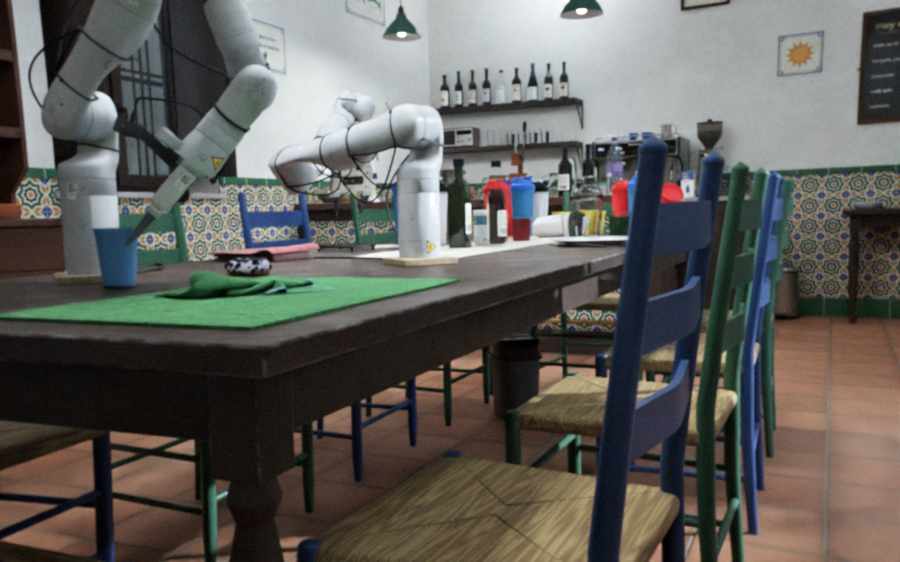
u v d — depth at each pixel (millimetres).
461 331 1328
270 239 5322
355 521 1138
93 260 1516
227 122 1405
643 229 847
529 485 1265
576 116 6887
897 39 5919
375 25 6526
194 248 4694
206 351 797
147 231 2424
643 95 6649
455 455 1413
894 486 2587
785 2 6184
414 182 1779
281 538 2244
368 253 2327
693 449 2960
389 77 6743
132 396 918
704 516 1563
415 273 1577
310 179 2067
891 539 2197
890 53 5941
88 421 948
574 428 1645
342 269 1726
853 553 2109
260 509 860
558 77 6921
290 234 5517
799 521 2307
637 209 849
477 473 1325
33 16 3796
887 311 6082
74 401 954
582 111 6839
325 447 3072
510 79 7095
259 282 1212
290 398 885
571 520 1125
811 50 6133
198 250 4724
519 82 6914
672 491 1220
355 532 1100
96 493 1739
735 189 1488
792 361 4532
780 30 6211
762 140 6321
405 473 2749
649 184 841
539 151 7045
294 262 1995
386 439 3155
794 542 2170
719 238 5934
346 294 1174
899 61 5924
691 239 965
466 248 2474
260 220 2900
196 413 883
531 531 1089
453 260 1805
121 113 4472
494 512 1158
